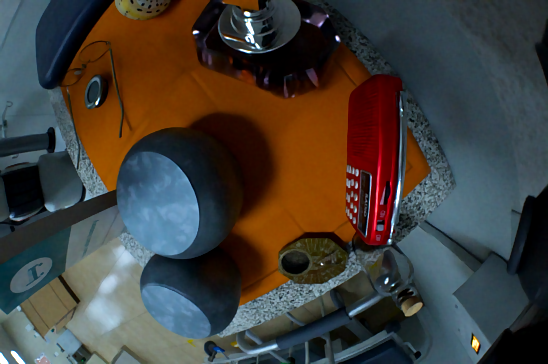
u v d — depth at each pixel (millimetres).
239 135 180
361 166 130
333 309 1278
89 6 122
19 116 573
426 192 172
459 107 102
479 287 111
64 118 207
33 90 586
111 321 1884
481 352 64
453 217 210
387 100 95
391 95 93
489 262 118
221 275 167
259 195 191
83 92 188
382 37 129
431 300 707
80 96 190
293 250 190
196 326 147
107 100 187
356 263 199
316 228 192
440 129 147
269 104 170
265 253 205
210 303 145
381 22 112
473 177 128
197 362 1756
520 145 51
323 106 165
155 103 182
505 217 91
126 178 119
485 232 135
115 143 198
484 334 65
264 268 209
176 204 118
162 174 114
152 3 124
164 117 184
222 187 127
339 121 166
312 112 168
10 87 350
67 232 93
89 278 1678
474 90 75
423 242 430
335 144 172
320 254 188
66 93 193
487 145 89
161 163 113
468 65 66
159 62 170
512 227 79
